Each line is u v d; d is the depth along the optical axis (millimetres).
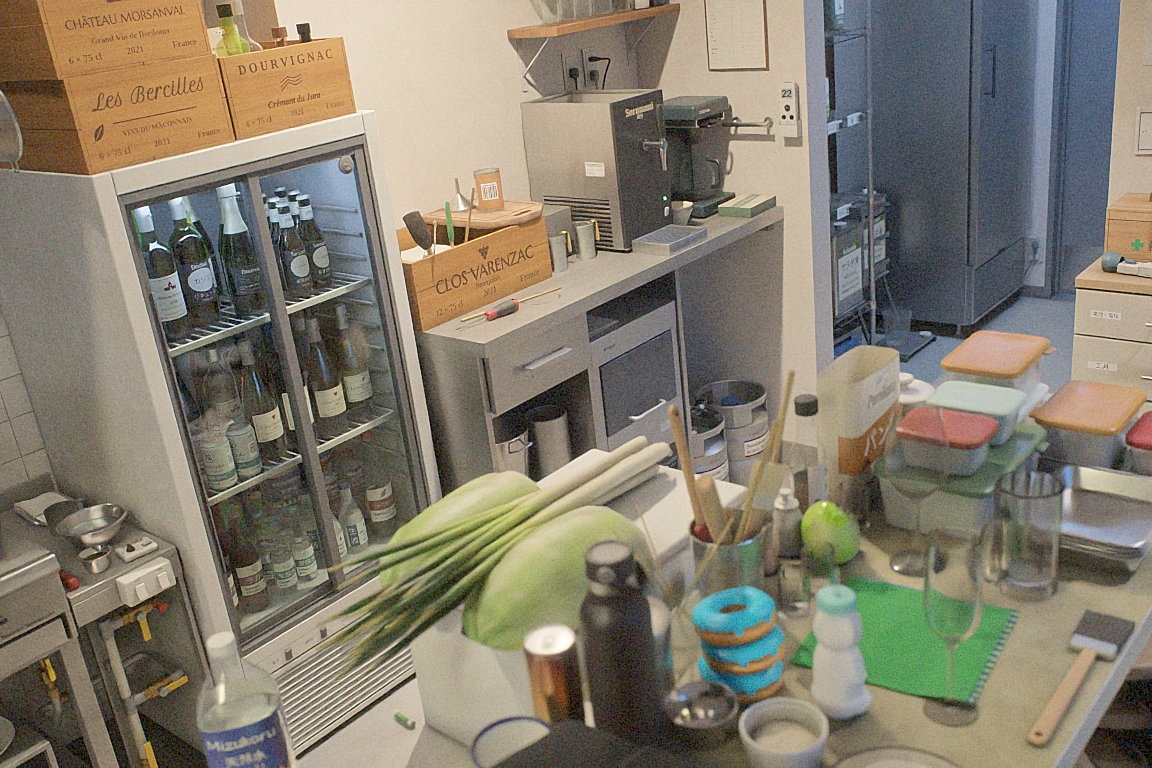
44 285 2465
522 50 3423
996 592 1431
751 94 3608
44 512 2594
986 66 4573
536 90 3503
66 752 2674
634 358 3255
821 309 3780
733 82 3635
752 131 3654
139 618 2468
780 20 3452
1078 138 5100
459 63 3245
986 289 5014
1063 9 4880
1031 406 1757
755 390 3976
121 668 2480
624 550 1111
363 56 2986
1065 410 1683
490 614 1346
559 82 3576
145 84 2219
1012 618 1374
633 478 1667
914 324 5252
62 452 2743
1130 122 2918
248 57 2386
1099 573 1445
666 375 3391
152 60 2227
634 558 1113
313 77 2518
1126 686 1572
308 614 2730
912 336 5015
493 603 1349
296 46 2472
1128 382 2788
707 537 1459
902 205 4955
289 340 2564
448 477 3012
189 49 2280
